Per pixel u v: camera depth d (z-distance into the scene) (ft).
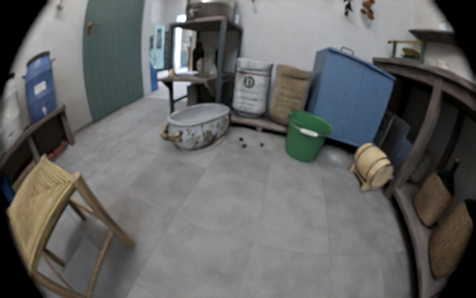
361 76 2.241
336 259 1.290
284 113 3.408
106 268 0.856
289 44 3.439
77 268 0.621
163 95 5.954
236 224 1.698
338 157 3.159
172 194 1.935
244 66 3.061
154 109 4.480
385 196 2.087
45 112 1.214
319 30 2.931
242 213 1.837
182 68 17.987
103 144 2.633
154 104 4.904
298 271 1.224
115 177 1.965
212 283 1.088
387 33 2.015
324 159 3.025
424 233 0.907
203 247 1.406
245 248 1.451
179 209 1.765
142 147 2.723
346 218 1.791
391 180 2.069
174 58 15.273
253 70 3.088
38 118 1.079
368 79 2.206
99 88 3.256
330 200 2.087
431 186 1.056
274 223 1.745
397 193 1.762
